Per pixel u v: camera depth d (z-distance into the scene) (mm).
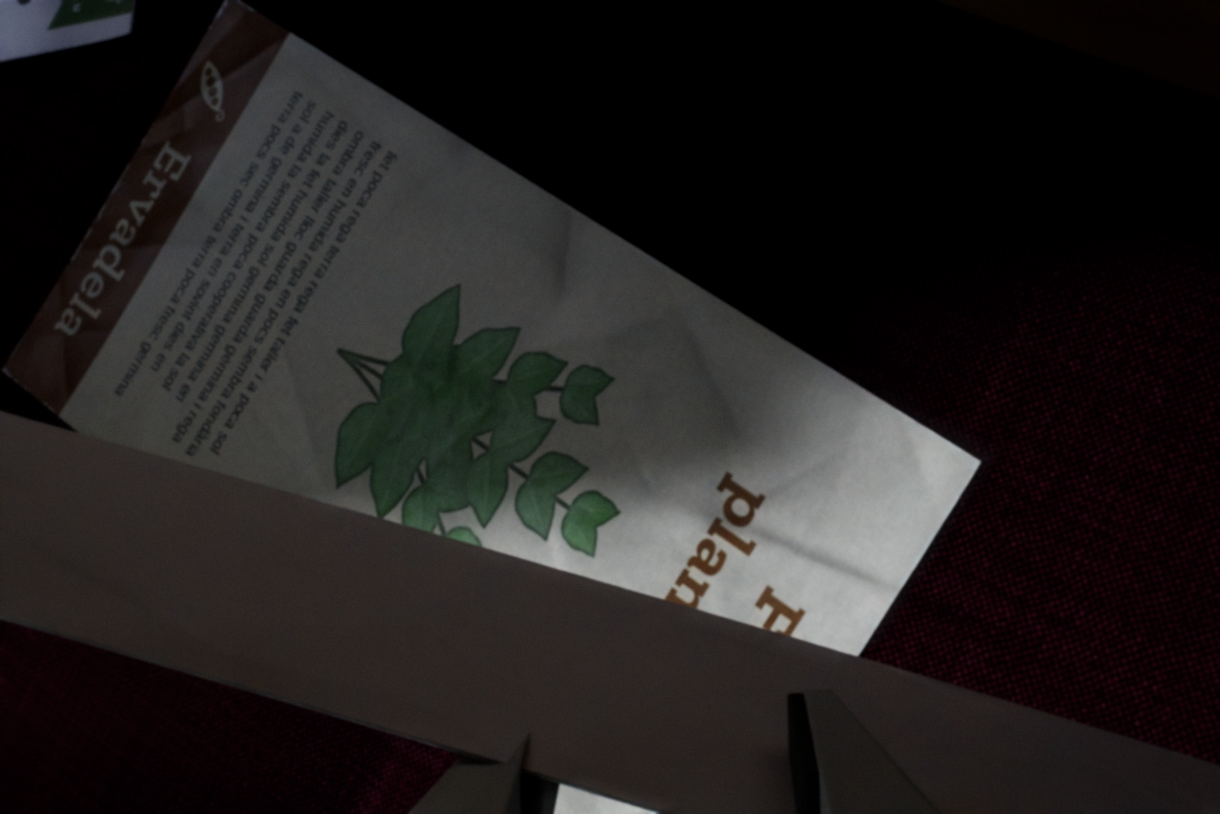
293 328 470
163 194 494
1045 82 402
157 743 471
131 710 477
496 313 446
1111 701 371
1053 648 378
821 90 425
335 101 476
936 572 392
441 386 449
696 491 417
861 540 399
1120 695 371
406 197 462
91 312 497
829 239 417
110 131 518
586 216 440
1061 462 385
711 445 417
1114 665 372
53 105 529
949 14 415
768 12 435
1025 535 385
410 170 463
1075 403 386
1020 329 394
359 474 454
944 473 393
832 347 412
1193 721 364
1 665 498
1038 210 397
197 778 464
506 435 439
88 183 518
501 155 460
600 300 435
